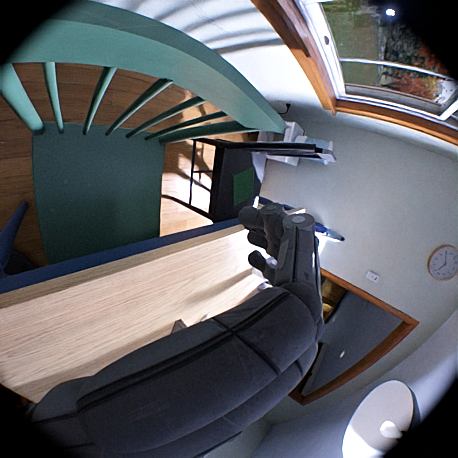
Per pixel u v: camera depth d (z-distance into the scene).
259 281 0.977
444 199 0.686
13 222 0.346
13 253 0.473
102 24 0.051
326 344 3.731
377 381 1.097
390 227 1.032
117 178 0.458
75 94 0.485
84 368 0.277
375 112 0.674
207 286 0.542
